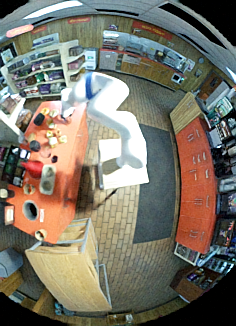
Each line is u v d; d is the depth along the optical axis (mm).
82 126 1094
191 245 710
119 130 316
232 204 379
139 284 775
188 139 1465
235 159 482
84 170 1589
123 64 2406
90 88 282
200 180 1062
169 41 1310
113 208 1418
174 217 1381
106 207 1417
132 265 1024
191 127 1373
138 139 359
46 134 804
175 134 1987
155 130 1996
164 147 1867
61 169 713
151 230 1296
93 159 1665
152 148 1828
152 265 996
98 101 260
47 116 876
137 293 617
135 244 1203
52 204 617
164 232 1273
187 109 1443
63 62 1191
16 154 639
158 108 2300
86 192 1474
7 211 458
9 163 614
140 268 984
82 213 1354
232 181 537
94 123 1917
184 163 1533
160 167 1706
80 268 369
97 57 2564
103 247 1169
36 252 373
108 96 260
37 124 778
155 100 2423
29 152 709
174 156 1824
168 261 995
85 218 1331
